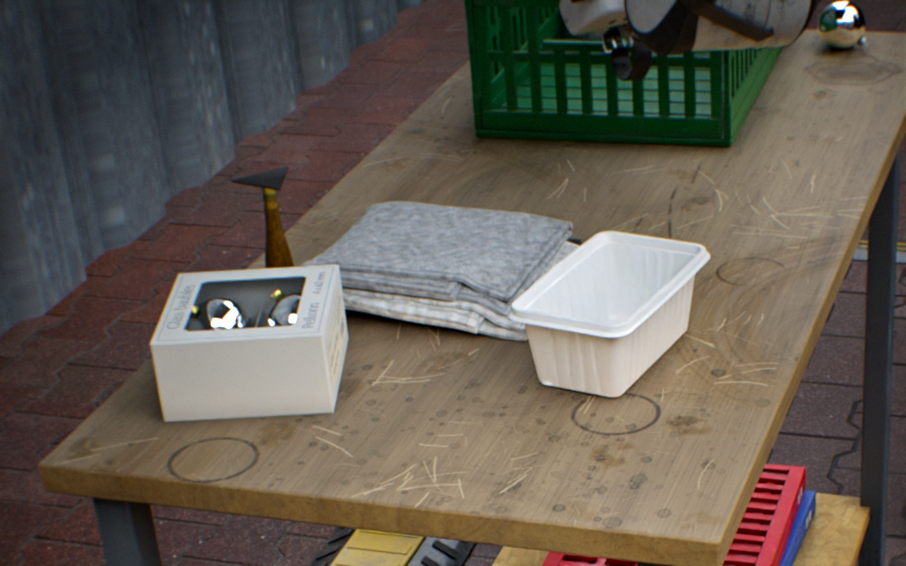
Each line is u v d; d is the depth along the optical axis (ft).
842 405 11.028
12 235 5.073
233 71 6.237
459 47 17.448
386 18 7.294
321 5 6.721
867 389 8.587
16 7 4.941
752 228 6.201
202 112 5.966
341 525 4.883
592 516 4.690
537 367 5.279
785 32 5.756
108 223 5.554
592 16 6.126
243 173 14.926
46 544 10.200
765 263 5.953
